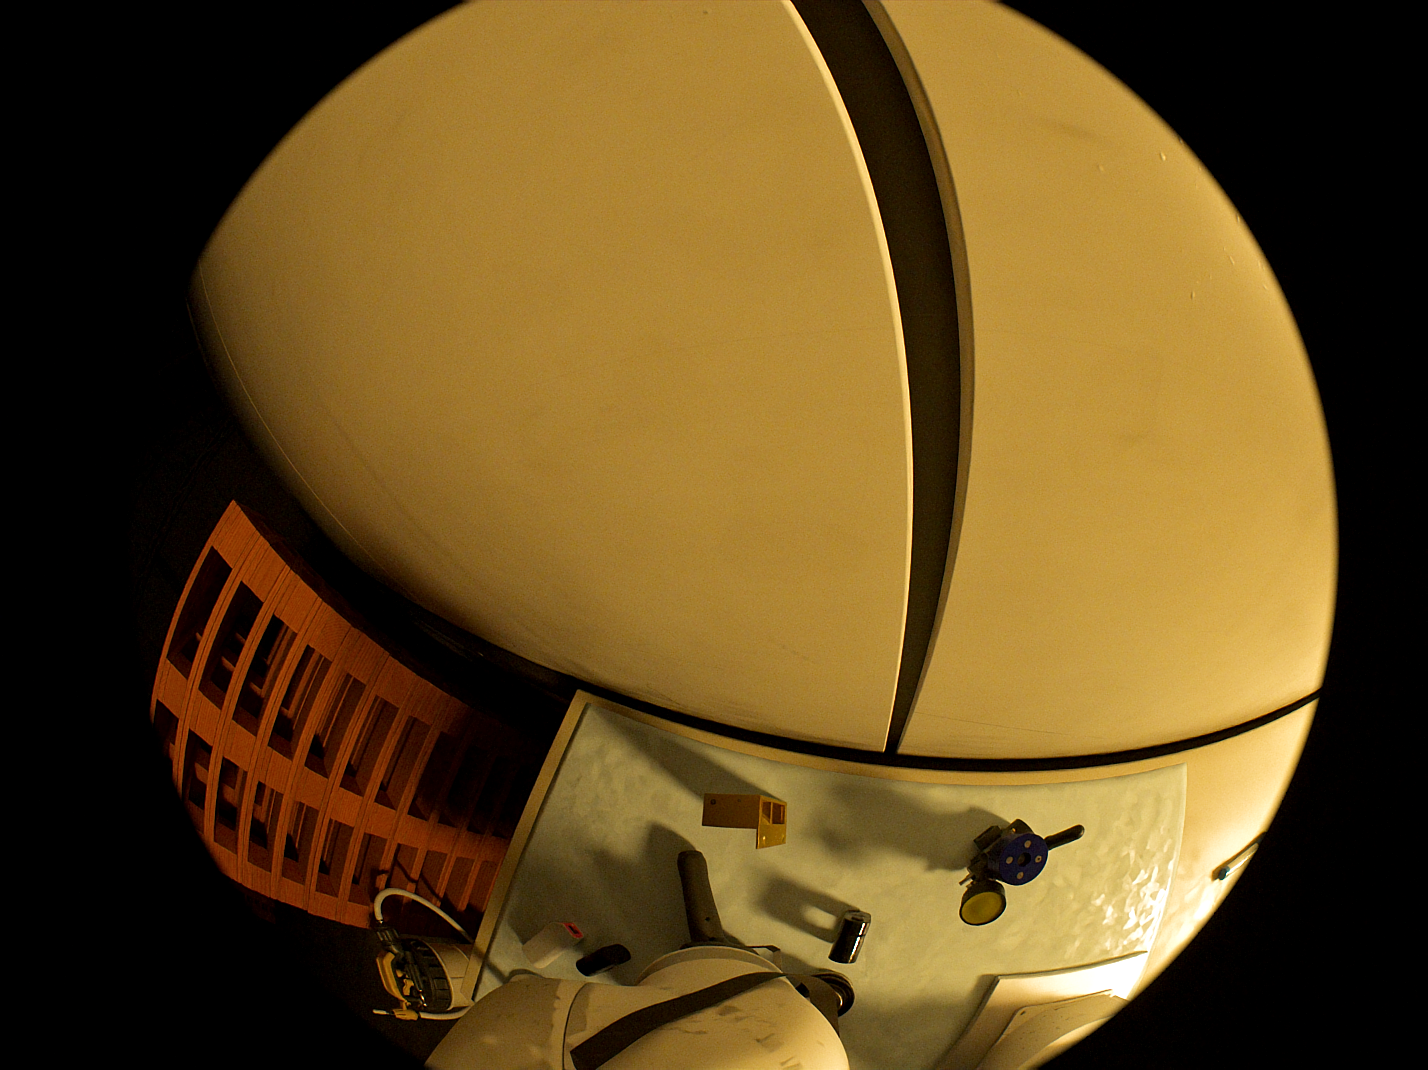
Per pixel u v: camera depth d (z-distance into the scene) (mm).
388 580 920
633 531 156
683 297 73
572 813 369
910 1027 97
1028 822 213
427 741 890
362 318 93
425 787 903
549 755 436
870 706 241
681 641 242
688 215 57
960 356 71
